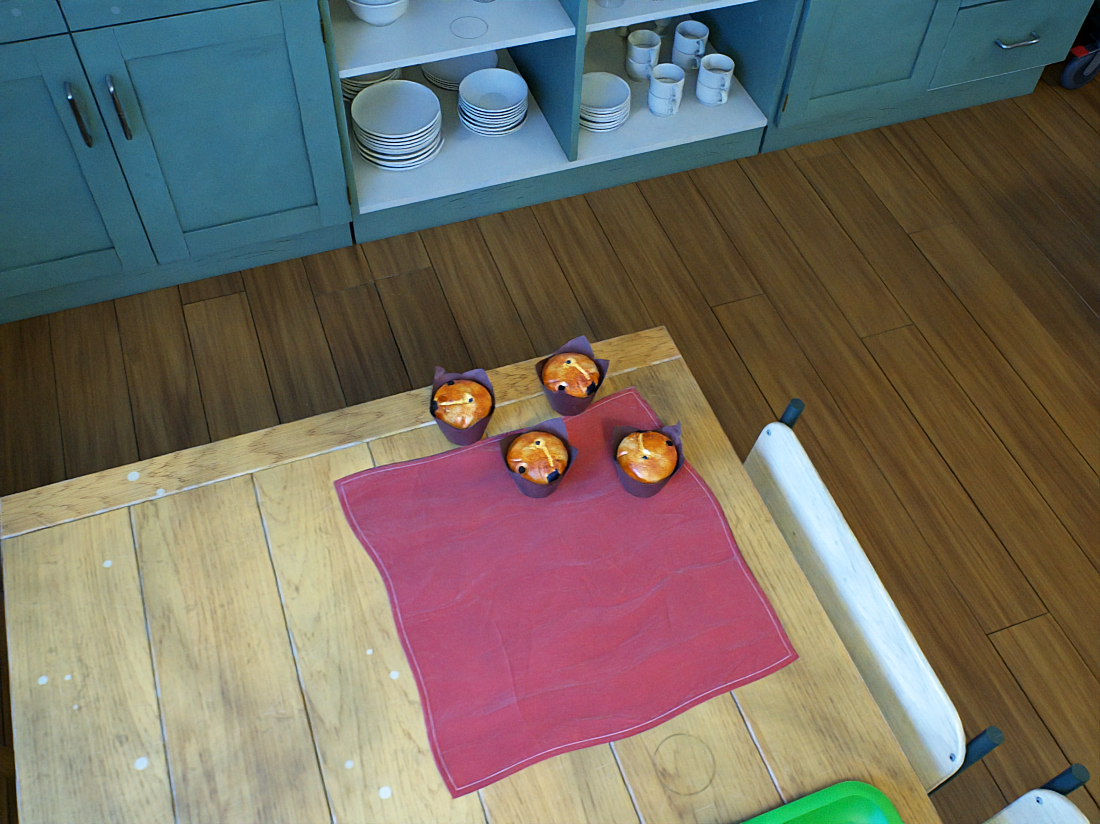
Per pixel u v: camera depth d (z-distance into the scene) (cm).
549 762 105.7
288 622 113.8
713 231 261.2
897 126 288.4
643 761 106.1
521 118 253.0
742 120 265.4
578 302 245.6
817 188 272.1
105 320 237.2
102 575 116.3
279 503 122.6
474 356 234.7
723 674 111.8
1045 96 298.8
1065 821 102.1
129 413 222.2
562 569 118.6
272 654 111.5
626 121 263.6
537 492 121.6
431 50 218.5
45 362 229.5
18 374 227.3
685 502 124.5
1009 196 272.9
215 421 221.7
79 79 191.9
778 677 112.0
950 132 287.6
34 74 188.2
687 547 120.9
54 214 213.1
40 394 224.3
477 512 122.7
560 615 115.3
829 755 107.2
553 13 228.0
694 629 114.9
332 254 251.9
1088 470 222.1
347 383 228.9
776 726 108.8
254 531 120.2
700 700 110.0
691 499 124.8
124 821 100.9
